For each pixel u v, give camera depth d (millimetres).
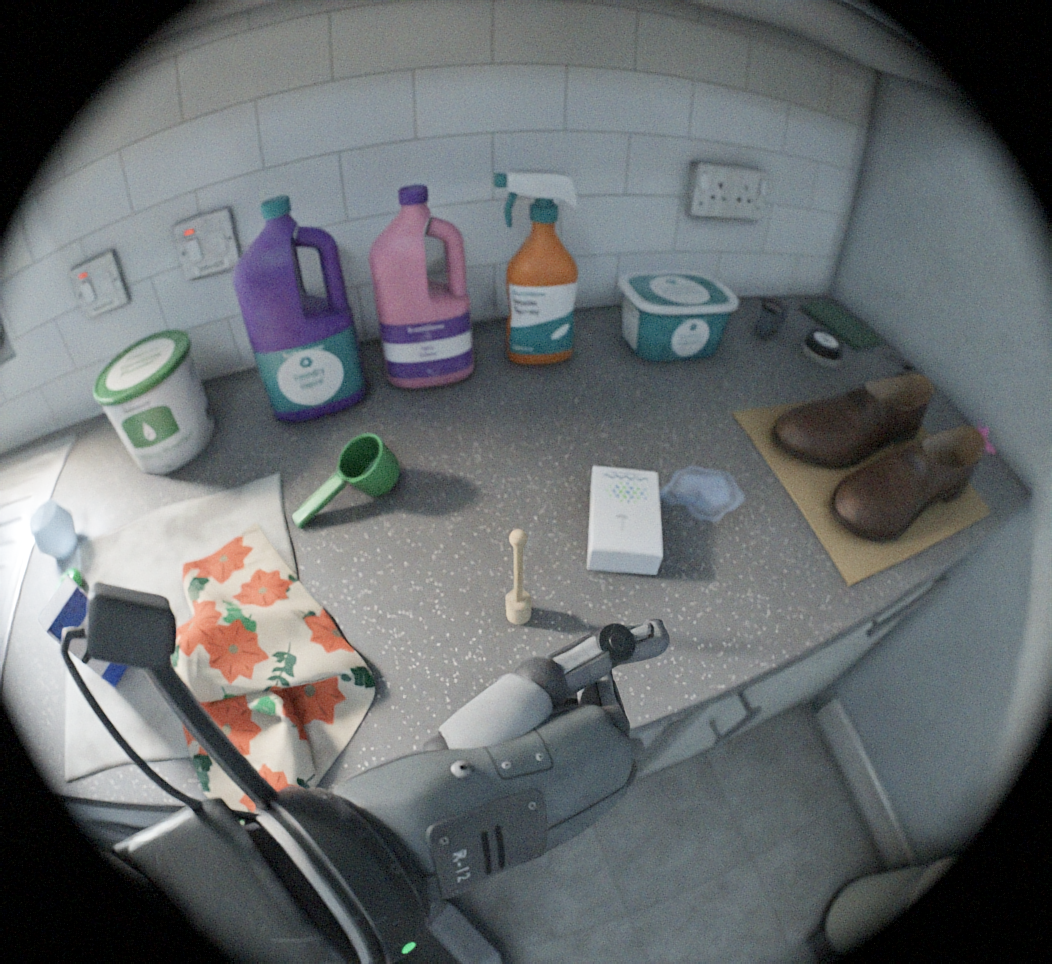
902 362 755
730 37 511
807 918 743
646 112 590
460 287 576
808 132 650
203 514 486
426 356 606
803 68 556
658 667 389
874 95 598
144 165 421
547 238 562
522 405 620
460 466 546
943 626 742
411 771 131
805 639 400
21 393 523
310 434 580
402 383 631
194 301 584
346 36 414
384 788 124
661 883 880
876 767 915
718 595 437
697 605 430
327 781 312
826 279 900
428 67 478
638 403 627
